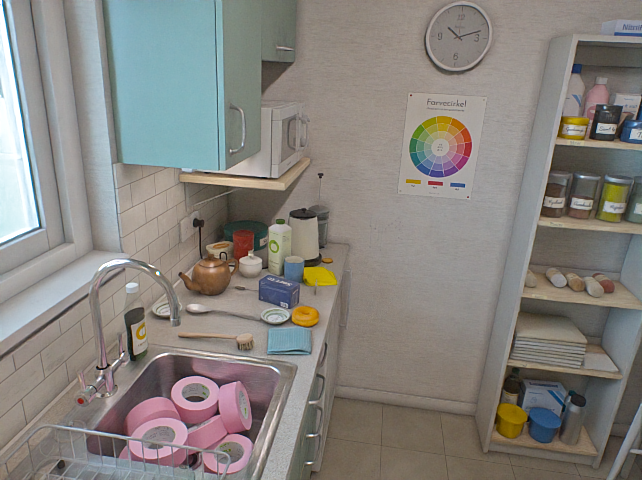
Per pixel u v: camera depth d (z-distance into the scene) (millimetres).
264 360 1357
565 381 2381
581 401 2160
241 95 1380
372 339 2465
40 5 1120
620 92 1913
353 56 2017
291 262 1891
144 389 1298
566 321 2184
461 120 2036
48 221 1260
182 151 1306
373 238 2278
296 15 1996
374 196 2208
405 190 2174
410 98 2037
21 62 1116
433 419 2474
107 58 1253
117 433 1174
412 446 2287
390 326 2424
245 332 1501
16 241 1159
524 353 2093
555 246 2161
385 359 2494
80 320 1236
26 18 1118
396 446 2282
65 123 1241
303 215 1976
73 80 1254
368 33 1978
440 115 2042
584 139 1788
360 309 2417
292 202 2278
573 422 2183
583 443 2240
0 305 1080
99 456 1003
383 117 2083
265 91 2121
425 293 2334
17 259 1164
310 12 1984
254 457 1022
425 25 1936
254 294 1752
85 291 1209
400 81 2023
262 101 1902
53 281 1207
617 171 2014
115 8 1205
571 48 1651
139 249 1505
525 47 1909
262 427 1108
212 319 1566
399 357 2477
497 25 1898
